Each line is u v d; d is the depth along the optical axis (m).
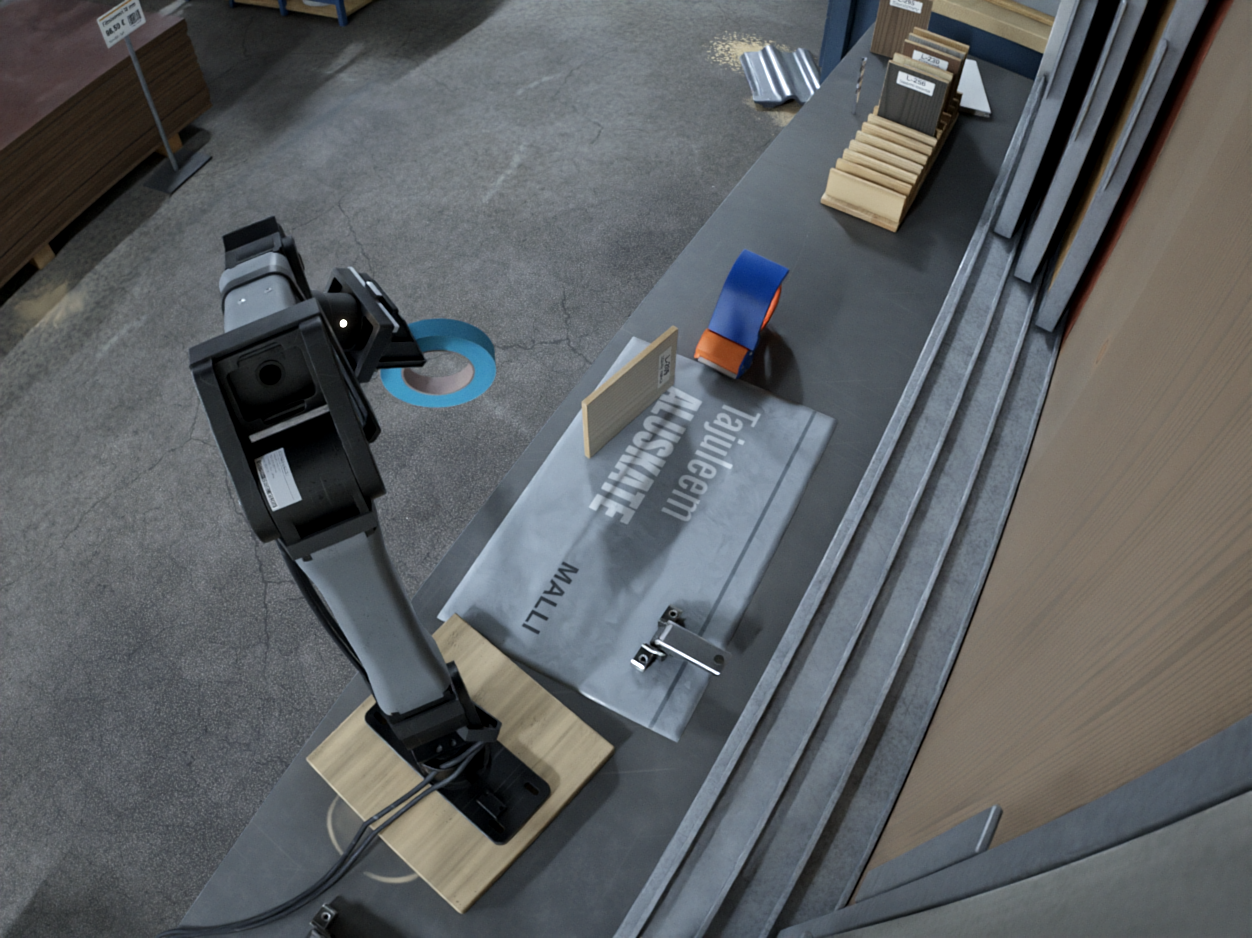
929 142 1.276
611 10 3.267
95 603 1.795
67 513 1.929
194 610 1.798
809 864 0.722
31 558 1.853
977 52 1.741
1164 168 0.721
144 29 2.460
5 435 2.065
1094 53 1.040
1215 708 0.245
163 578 1.839
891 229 1.220
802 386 1.058
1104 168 0.901
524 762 0.785
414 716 0.658
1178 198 0.616
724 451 1.003
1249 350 0.345
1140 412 0.521
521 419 2.096
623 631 0.880
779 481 0.981
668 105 2.850
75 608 1.784
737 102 2.871
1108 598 0.429
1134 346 0.612
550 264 2.394
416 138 2.747
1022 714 0.492
